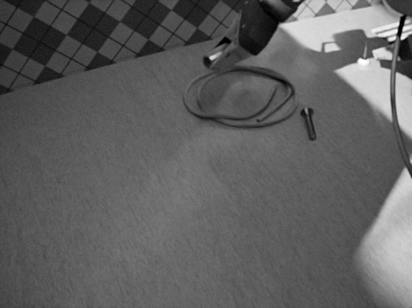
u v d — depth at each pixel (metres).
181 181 0.802
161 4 1.043
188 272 0.671
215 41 1.137
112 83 1.025
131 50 1.081
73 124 0.927
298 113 0.922
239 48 0.767
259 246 0.698
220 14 1.111
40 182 0.814
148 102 0.968
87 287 0.658
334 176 0.795
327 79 1.004
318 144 0.855
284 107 0.937
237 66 1.027
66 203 0.776
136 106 0.960
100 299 0.643
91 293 0.650
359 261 0.669
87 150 0.869
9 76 1.003
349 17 1.213
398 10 0.442
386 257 0.670
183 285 0.656
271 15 0.752
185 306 0.631
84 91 1.008
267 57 1.075
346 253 0.680
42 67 1.022
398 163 0.810
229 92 0.981
